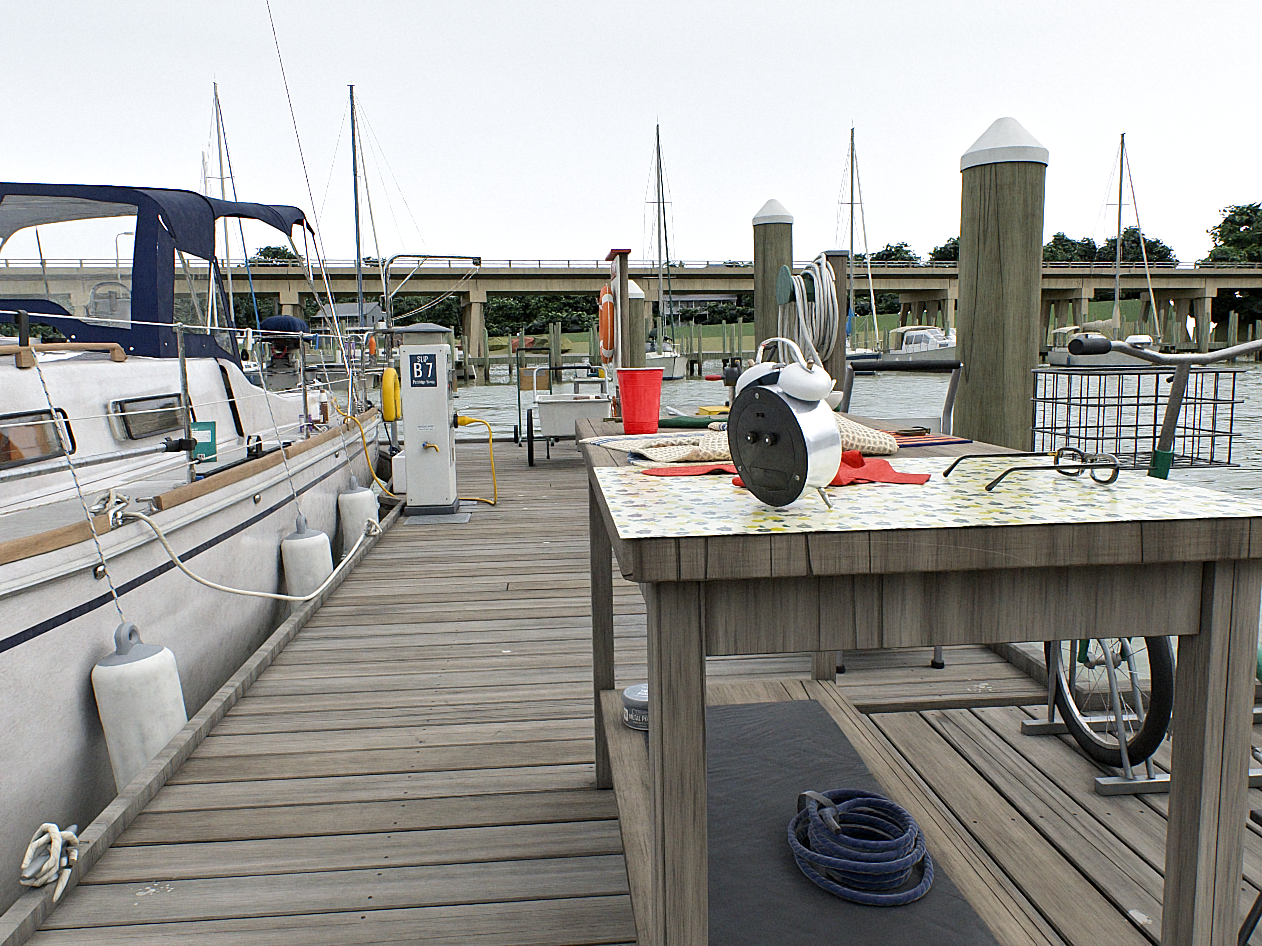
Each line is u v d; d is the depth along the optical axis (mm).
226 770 2364
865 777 1723
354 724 2640
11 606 2296
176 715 2650
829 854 1394
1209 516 842
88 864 1911
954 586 872
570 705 2749
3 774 2290
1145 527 837
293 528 4553
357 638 3434
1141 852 1903
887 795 1655
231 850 1981
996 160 3382
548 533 5322
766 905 1336
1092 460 1056
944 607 874
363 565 4614
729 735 1921
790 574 817
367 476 7042
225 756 2451
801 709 2050
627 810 1620
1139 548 839
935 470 1177
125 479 3842
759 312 6883
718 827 1555
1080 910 1716
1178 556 843
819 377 884
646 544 804
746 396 931
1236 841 912
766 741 1888
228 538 3625
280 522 4312
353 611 3798
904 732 2515
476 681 2967
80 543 2588
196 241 5484
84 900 1808
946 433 2884
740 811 1607
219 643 3582
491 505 6314
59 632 2480
